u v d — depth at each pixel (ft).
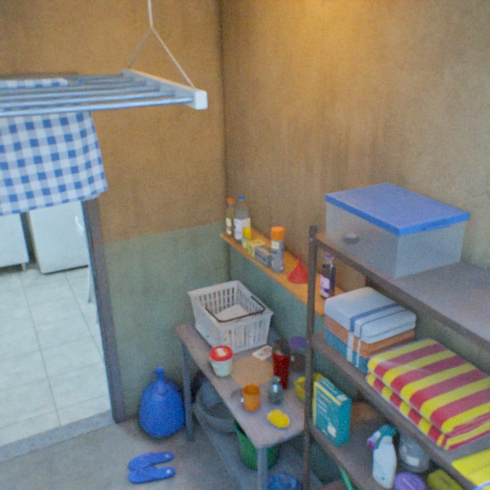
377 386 5.709
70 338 14.744
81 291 17.218
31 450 11.037
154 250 10.632
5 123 4.145
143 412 11.097
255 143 9.331
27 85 4.150
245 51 9.017
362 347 6.013
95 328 15.176
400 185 6.267
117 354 11.089
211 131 10.291
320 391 6.920
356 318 6.075
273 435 7.547
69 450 11.010
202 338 9.797
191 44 9.559
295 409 8.021
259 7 8.345
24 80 4.178
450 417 4.952
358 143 6.805
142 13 9.032
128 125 9.557
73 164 4.440
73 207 17.838
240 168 10.077
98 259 10.143
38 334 14.974
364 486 6.335
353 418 7.355
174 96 3.711
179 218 10.630
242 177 10.075
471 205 5.416
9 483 10.319
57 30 8.573
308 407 7.146
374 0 6.095
